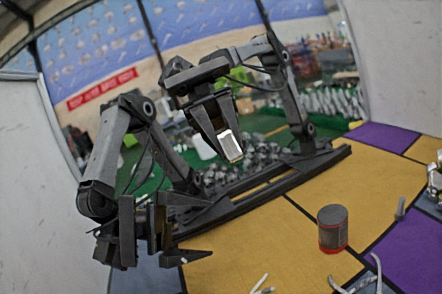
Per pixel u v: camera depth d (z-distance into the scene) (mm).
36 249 319
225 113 376
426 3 333
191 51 9822
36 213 374
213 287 458
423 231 322
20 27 6392
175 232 650
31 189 389
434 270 221
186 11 9133
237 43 10304
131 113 458
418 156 550
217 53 470
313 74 9529
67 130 6656
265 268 464
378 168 614
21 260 253
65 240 452
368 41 748
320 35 11442
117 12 8180
